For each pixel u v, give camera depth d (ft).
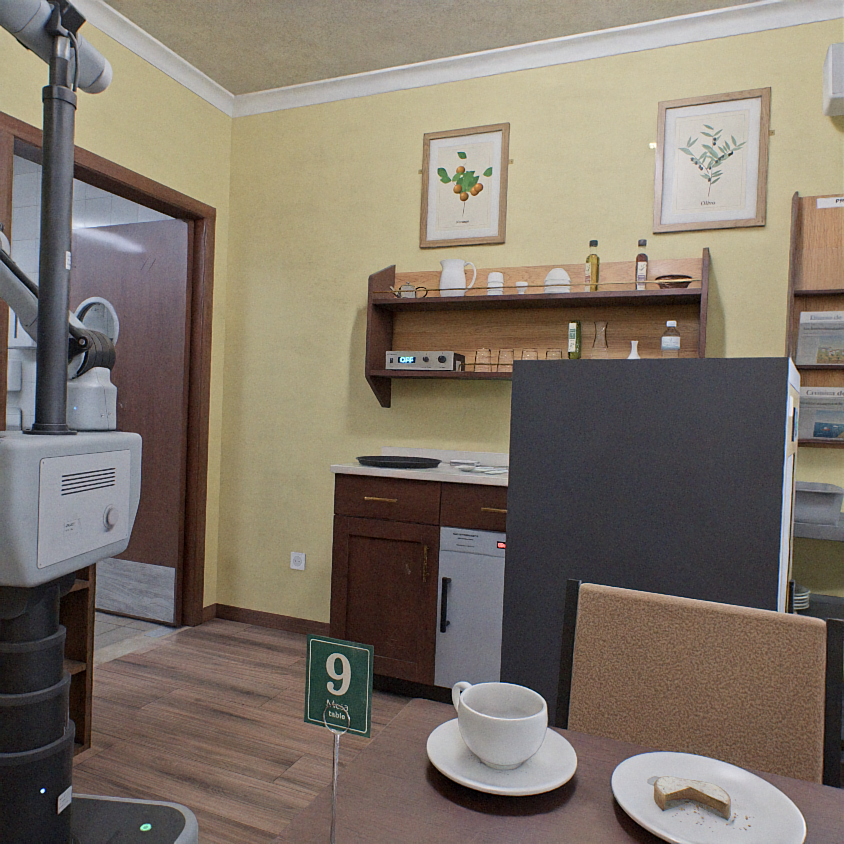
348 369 10.400
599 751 2.444
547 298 8.410
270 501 10.956
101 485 4.142
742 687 3.176
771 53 8.156
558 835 1.944
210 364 10.956
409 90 10.001
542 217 9.235
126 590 11.145
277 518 10.904
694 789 2.084
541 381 5.211
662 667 3.346
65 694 4.085
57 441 3.714
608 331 8.827
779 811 2.031
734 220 8.248
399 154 10.064
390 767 2.280
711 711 3.216
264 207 10.999
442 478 8.062
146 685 8.550
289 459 10.815
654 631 3.392
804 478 8.023
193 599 10.850
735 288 8.310
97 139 8.765
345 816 1.997
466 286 9.583
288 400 10.822
